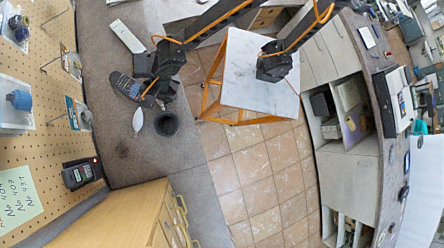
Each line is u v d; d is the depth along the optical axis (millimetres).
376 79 615
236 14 267
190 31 329
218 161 1521
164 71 445
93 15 673
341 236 1111
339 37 804
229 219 1481
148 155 631
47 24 432
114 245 216
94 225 308
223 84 626
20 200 215
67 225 338
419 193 449
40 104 364
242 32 643
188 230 611
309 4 930
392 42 1716
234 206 1491
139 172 626
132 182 623
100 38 663
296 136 1544
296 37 339
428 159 400
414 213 445
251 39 641
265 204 1493
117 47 661
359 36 672
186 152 634
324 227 1373
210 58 1588
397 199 593
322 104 1293
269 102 623
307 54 1193
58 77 476
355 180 913
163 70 437
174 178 626
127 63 656
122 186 621
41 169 308
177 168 629
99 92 646
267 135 1542
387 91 551
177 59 395
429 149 398
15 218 184
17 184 223
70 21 615
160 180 593
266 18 1352
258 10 1098
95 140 681
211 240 608
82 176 404
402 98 489
